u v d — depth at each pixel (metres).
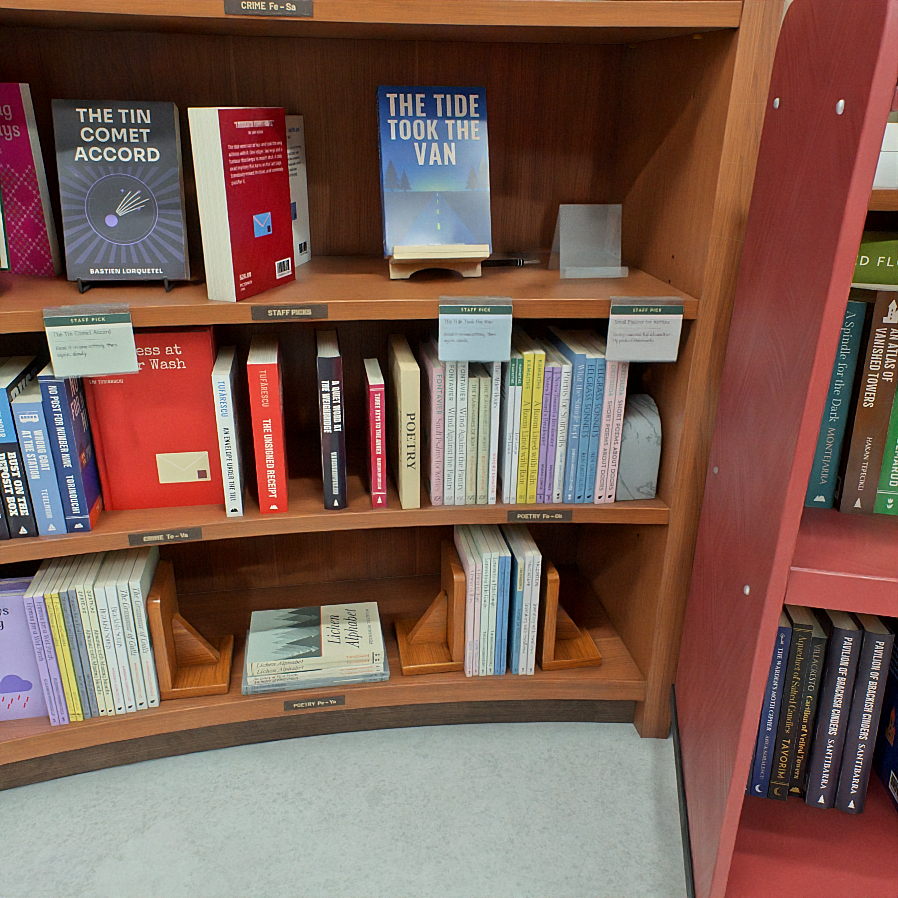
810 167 0.627
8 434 0.977
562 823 1.128
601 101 1.227
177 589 1.436
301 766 1.217
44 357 1.243
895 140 0.953
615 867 1.067
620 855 1.083
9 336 1.223
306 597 1.435
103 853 1.079
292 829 1.114
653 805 1.159
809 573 0.636
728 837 0.741
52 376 0.964
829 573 0.633
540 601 1.242
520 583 1.187
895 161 0.961
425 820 1.130
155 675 1.168
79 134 0.989
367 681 1.229
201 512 1.098
